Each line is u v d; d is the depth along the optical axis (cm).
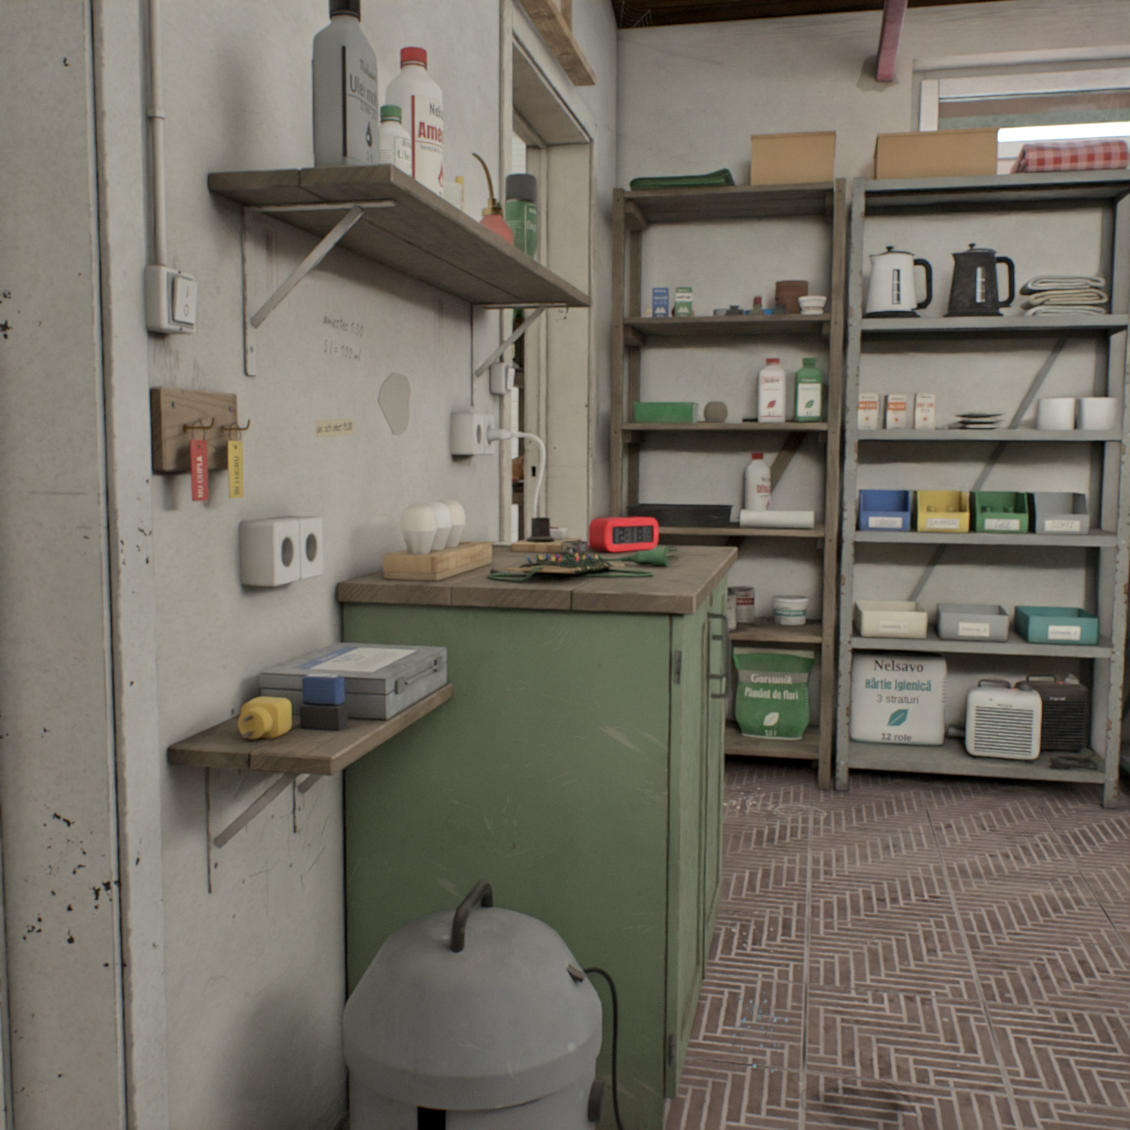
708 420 376.2
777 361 372.4
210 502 143.0
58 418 121.1
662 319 370.9
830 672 369.3
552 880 178.5
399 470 206.7
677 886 174.4
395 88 165.5
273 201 146.0
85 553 121.9
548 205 366.8
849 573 365.3
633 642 172.4
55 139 118.3
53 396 121.0
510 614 176.1
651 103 404.9
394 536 205.1
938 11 382.2
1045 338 384.3
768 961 247.1
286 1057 167.9
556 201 366.2
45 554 123.0
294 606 166.6
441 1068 138.4
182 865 138.8
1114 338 379.8
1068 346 383.0
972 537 356.5
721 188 363.2
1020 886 290.8
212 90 140.9
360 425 188.7
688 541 416.1
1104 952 252.5
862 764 370.0
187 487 137.7
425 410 219.4
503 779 178.8
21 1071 129.6
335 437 179.1
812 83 392.8
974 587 396.3
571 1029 145.6
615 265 372.4
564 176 364.9
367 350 190.8
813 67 392.3
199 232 138.8
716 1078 200.8
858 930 263.4
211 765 133.5
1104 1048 211.7
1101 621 388.5
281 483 161.6
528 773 177.8
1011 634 376.2
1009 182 345.1
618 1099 179.5
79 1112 128.4
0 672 125.5
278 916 164.2
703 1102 193.3
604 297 393.5
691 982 203.5
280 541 150.8
